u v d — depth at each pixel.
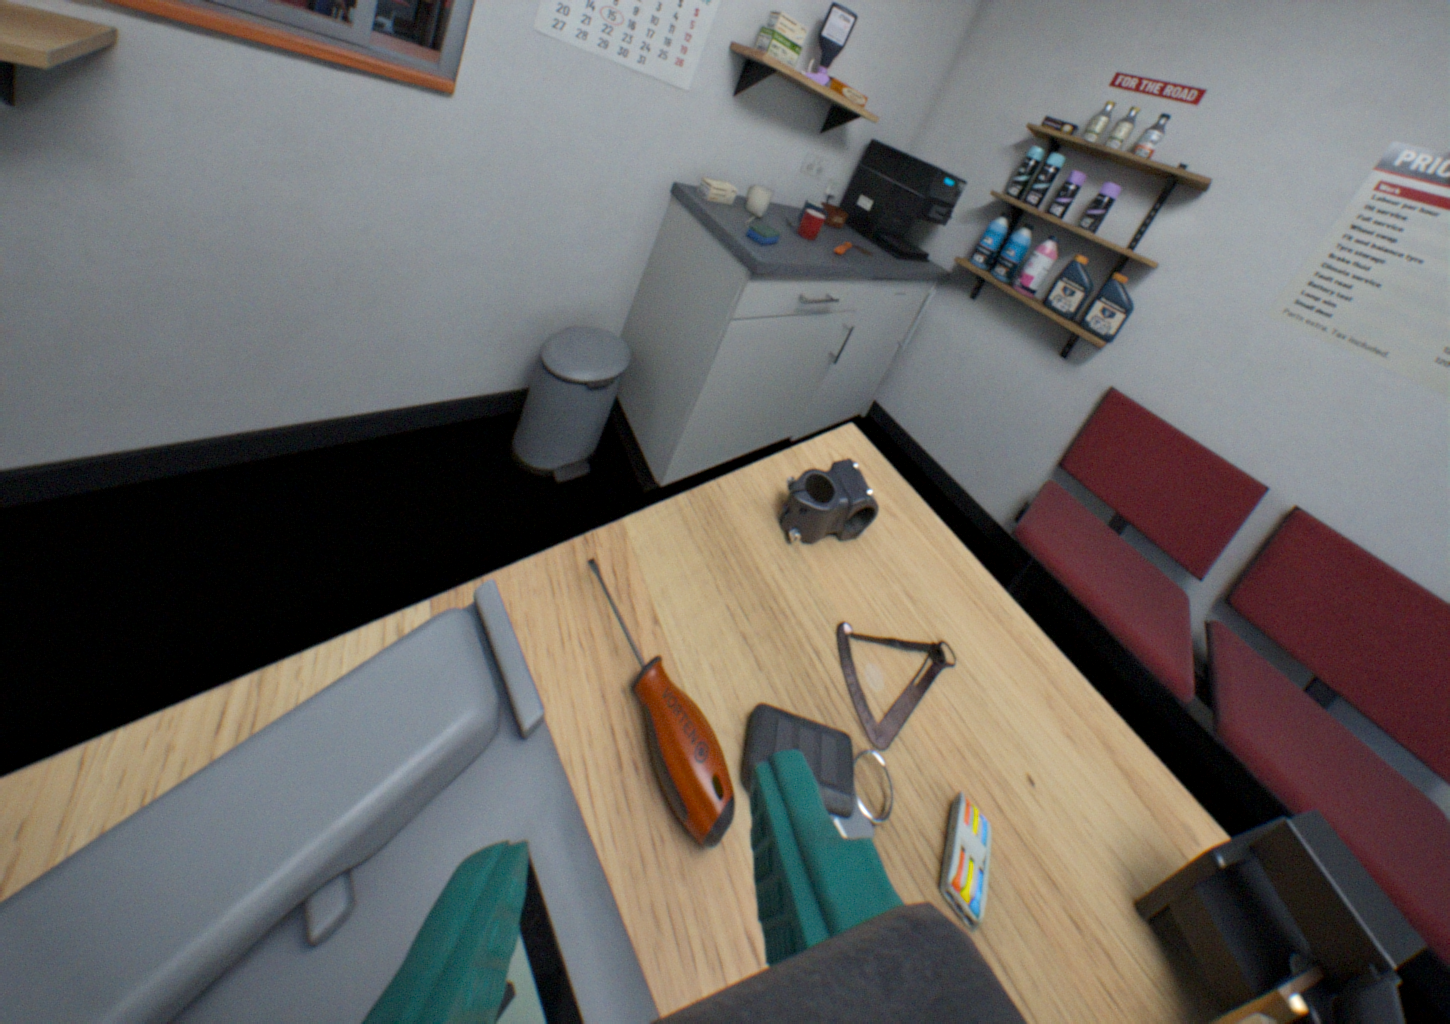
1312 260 1.272
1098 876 0.246
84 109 0.666
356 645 0.209
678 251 1.347
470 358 1.227
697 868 0.192
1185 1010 0.214
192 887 0.106
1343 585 1.116
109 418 0.824
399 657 0.149
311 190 0.868
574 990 0.123
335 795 0.123
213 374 0.892
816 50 1.557
